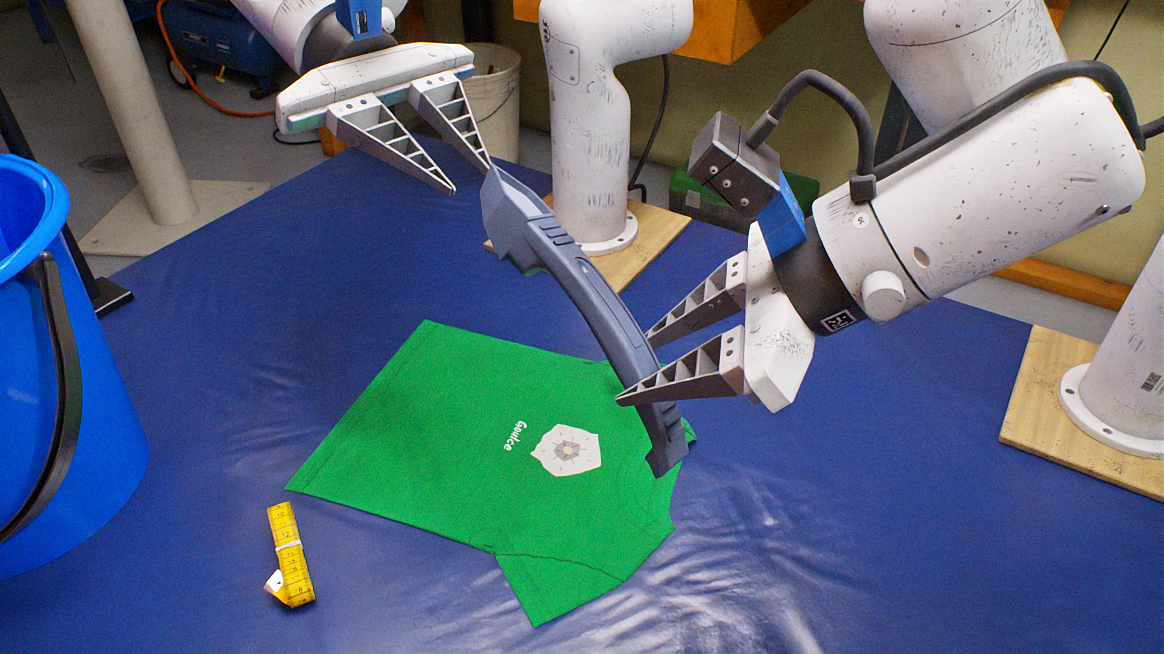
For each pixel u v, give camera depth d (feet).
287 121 1.689
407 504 2.297
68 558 2.167
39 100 10.444
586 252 3.223
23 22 12.826
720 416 2.579
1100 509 2.288
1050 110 1.119
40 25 11.908
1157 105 6.195
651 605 2.054
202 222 8.003
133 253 7.583
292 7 1.789
